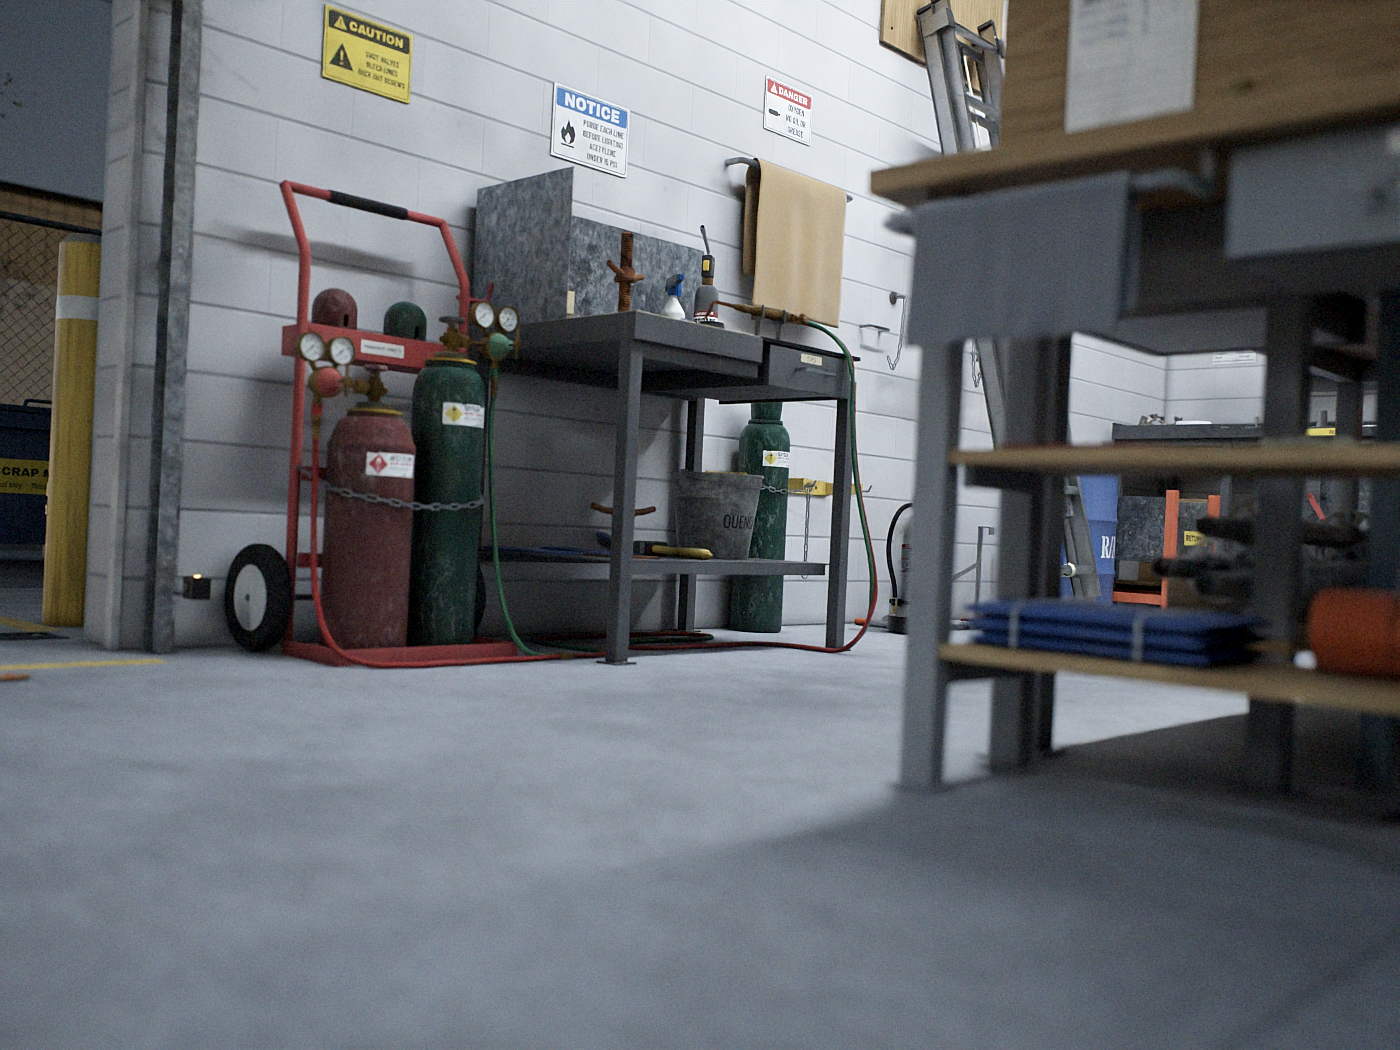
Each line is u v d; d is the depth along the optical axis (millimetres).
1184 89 1793
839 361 3637
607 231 3846
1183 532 5525
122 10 2970
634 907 1138
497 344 3169
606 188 3880
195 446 2989
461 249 3507
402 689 2461
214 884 1146
